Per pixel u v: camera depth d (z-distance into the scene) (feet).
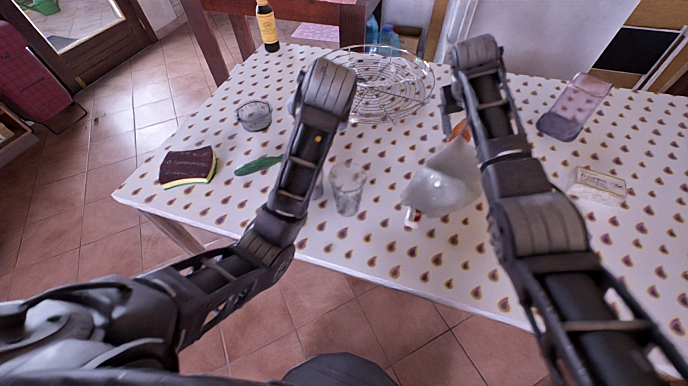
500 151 1.238
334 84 1.173
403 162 2.355
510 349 3.794
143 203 2.175
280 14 5.418
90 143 6.580
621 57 4.897
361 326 4.022
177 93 7.725
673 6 4.385
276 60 3.440
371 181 2.241
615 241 1.868
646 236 1.883
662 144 2.392
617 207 2.027
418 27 6.157
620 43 4.775
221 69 6.969
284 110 2.832
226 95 3.021
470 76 1.444
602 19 3.197
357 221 2.020
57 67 7.260
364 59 3.371
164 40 9.707
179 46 9.404
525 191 1.144
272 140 2.567
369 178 2.260
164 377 0.359
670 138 2.432
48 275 4.630
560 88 2.920
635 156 2.319
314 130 1.293
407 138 2.530
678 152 2.331
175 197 2.201
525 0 3.216
